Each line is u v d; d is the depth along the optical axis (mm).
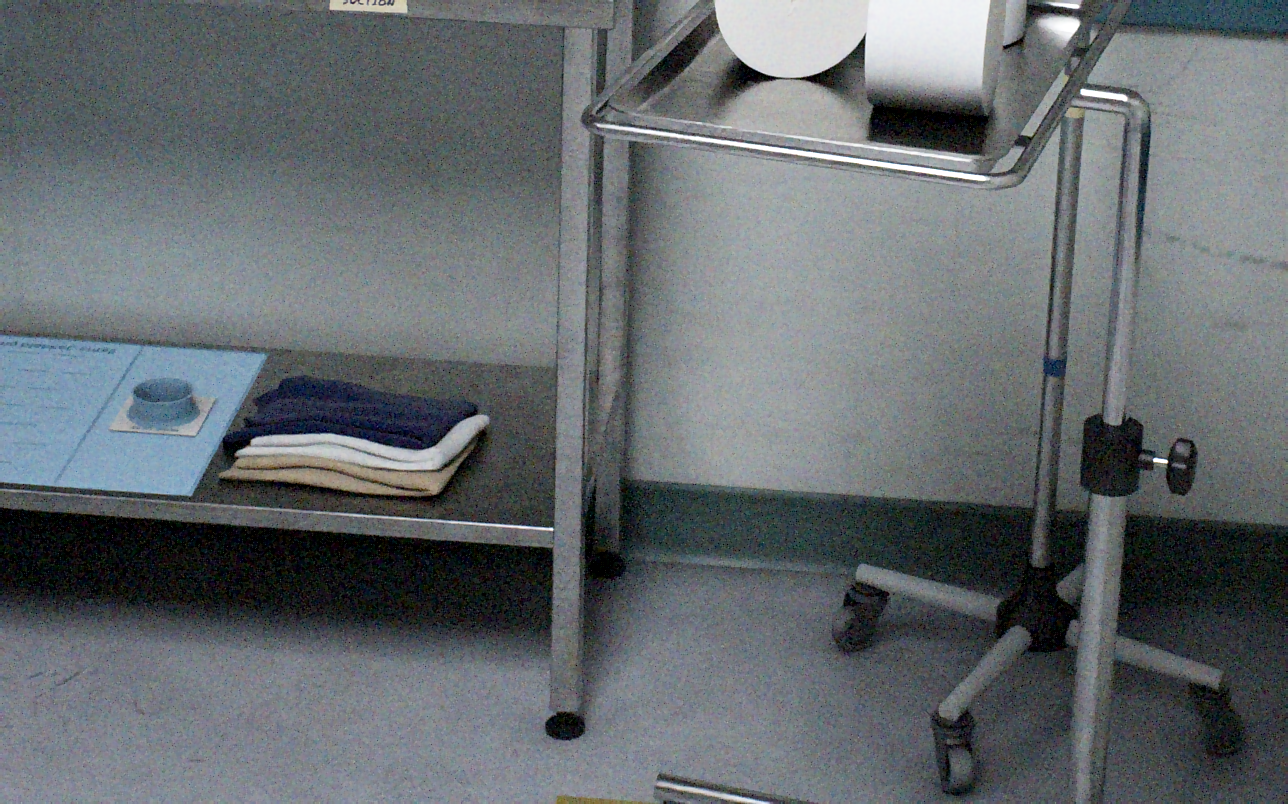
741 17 2645
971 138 2538
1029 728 3494
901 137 2535
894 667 3611
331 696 3507
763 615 3716
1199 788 3388
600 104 2536
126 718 3449
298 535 3867
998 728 3491
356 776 3353
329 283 3780
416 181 3731
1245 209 3650
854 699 3540
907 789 3366
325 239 3763
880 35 2531
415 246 3756
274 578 3761
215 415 3608
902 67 2536
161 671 3546
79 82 3730
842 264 3715
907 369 3748
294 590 3735
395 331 3792
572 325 3292
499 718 3475
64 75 3729
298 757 3385
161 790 3314
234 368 3731
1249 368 3710
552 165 3709
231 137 3734
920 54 2528
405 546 3849
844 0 2644
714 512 3823
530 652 3615
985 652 3651
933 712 3376
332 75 3699
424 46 3678
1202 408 3730
